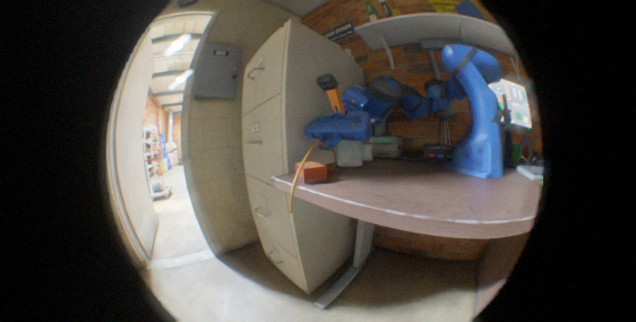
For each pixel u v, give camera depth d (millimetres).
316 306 414
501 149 131
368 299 431
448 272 389
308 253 486
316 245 523
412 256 678
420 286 402
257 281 539
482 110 168
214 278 430
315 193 220
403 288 439
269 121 448
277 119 412
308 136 414
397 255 734
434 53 469
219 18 445
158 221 606
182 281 230
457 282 265
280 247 556
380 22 432
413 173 289
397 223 136
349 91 340
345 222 703
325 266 590
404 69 630
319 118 416
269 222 575
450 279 325
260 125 500
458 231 84
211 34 472
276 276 614
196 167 614
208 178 682
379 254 789
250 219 924
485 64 108
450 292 231
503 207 53
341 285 535
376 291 476
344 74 617
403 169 337
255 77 521
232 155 820
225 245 725
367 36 577
